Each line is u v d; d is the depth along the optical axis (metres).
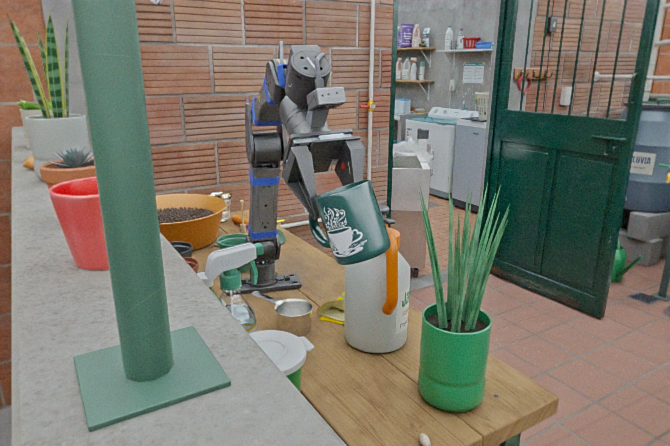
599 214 2.836
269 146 1.059
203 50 2.246
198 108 2.299
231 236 1.413
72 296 0.537
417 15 6.198
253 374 0.403
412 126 5.756
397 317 0.970
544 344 2.686
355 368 0.941
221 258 0.804
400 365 0.952
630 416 2.138
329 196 0.679
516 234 3.331
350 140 0.764
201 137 2.340
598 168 2.798
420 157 3.445
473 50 5.276
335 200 0.677
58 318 0.491
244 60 2.353
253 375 0.402
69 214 0.568
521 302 3.159
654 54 3.904
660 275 3.562
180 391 0.374
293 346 0.771
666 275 3.173
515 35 3.214
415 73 6.199
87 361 0.411
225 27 2.269
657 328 2.848
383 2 2.656
